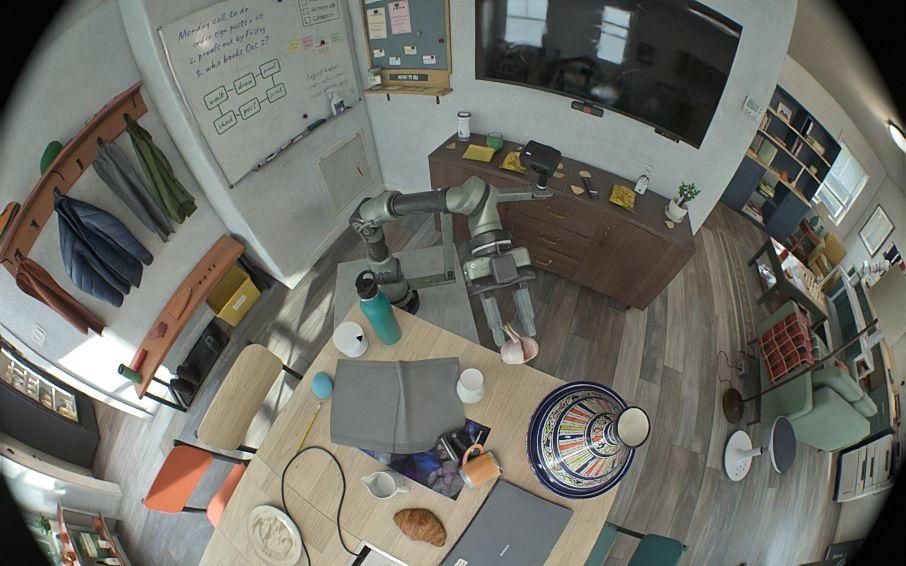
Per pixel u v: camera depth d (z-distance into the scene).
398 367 0.726
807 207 1.346
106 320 0.798
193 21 0.404
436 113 1.570
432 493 0.561
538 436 0.558
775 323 1.048
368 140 1.924
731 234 2.074
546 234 1.448
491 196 0.397
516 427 0.646
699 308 1.599
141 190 0.823
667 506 0.915
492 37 0.963
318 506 0.527
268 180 1.309
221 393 0.636
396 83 1.462
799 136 1.056
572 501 0.522
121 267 0.793
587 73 0.913
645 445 1.150
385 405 0.687
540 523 0.484
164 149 0.907
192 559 0.646
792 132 1.093
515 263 0.392
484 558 0.442
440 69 1.289
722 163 0.865
